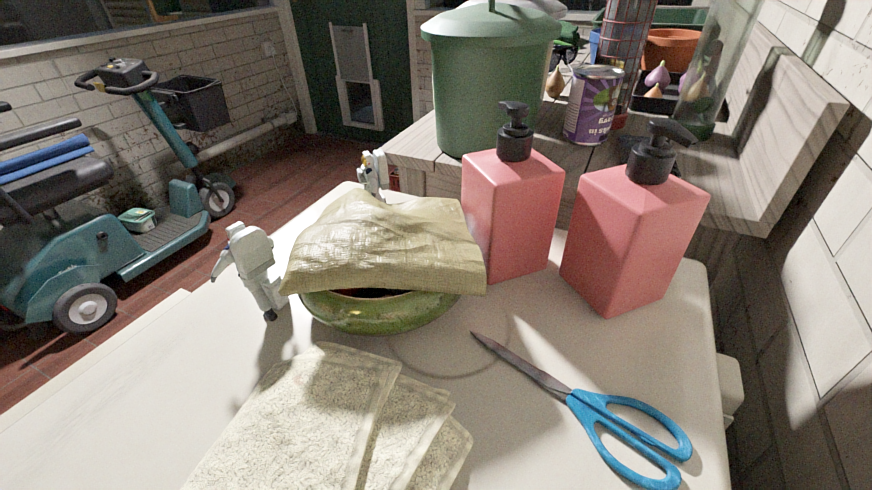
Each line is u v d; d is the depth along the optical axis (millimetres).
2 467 286
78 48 1734
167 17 2008
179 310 409
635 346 356
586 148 637
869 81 384
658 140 312
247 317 398
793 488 335
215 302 417
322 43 2666
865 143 364
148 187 2146
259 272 364
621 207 321
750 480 401
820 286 373
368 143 2909
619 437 290
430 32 519
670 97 821
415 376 337
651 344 357
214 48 2287
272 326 388
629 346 356
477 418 305
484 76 522
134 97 1623
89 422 312
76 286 1421
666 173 318
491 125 564
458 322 385
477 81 528
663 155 313
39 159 1359
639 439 289
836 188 390
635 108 767
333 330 381
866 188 346
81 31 4650
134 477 278
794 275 423
